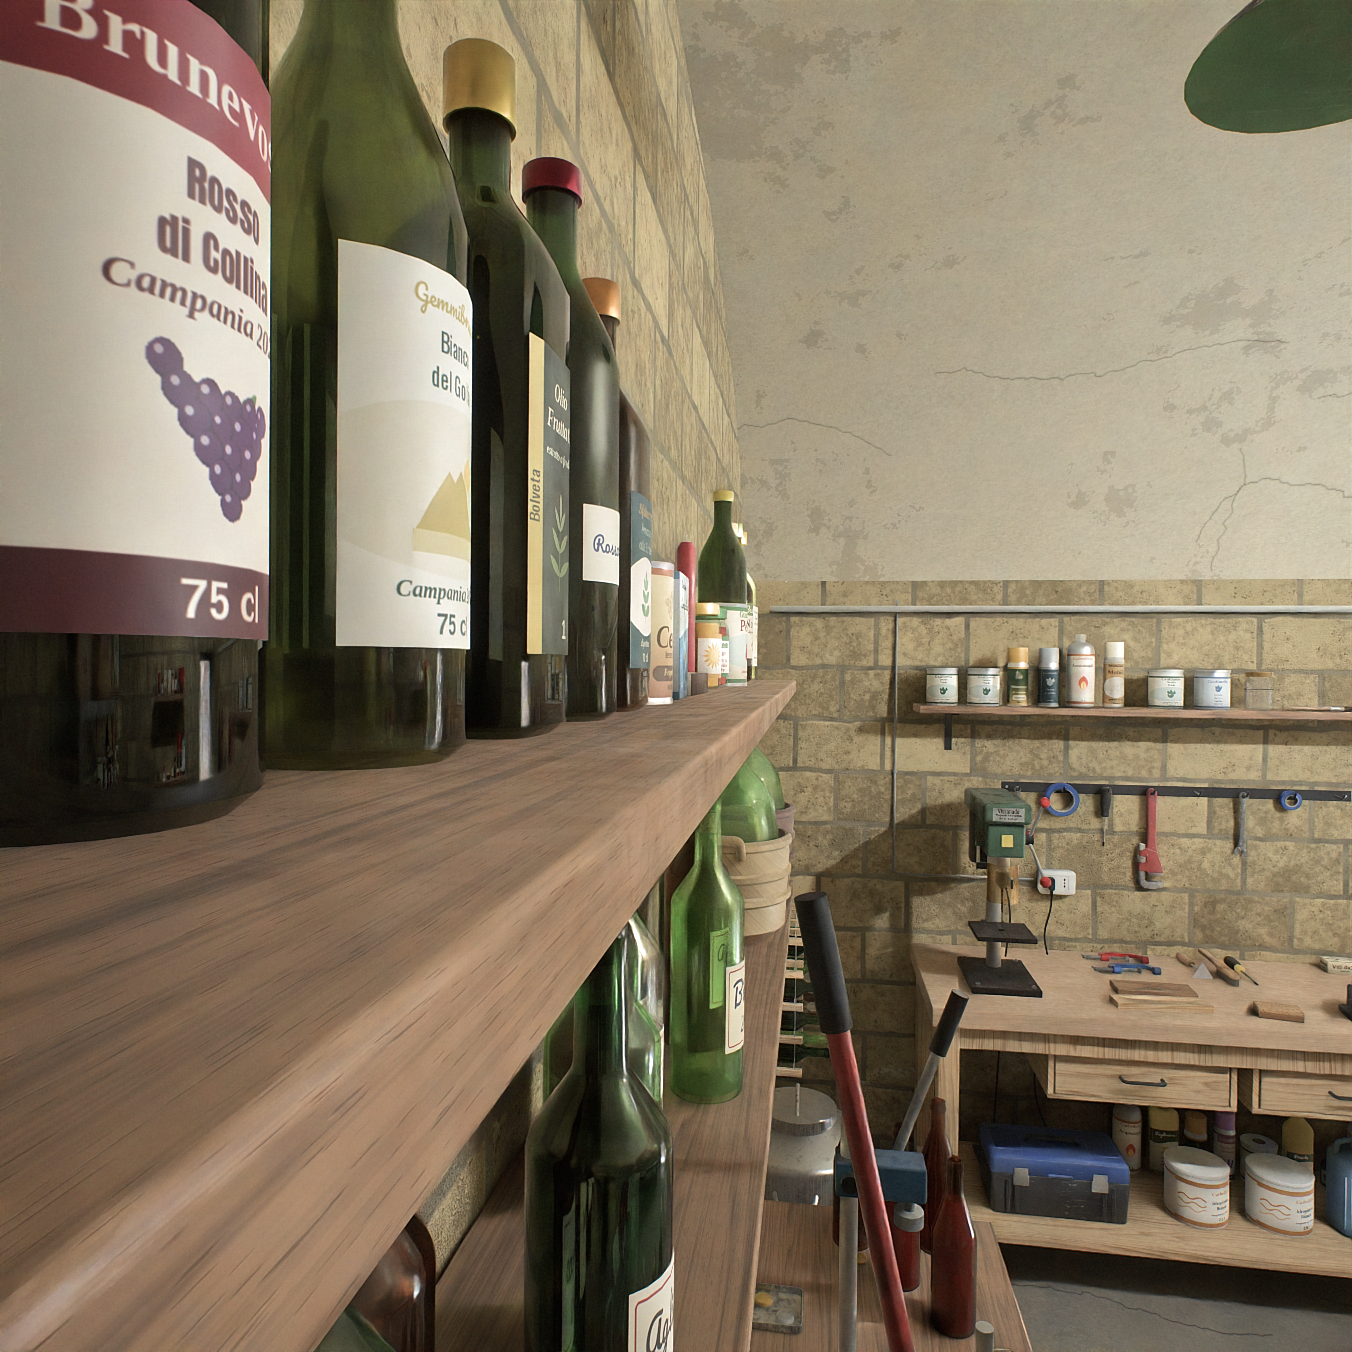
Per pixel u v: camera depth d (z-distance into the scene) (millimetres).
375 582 260
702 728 448
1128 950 3110
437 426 274
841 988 781
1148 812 3065
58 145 149
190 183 164
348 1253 76
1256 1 1021
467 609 296
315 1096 71
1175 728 3081
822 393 2828
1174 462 2908
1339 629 3002
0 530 146
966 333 2567
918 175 2061
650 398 1436
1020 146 1964
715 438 2355
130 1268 52
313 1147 71
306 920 111
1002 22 1656
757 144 1984
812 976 785
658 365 1504
